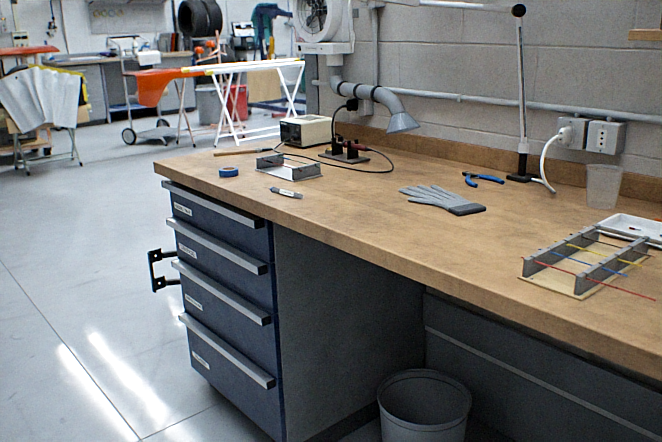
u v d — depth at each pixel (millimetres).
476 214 1332
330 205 1426
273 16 8108
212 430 2011
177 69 6220
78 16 8259
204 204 1737
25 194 4919
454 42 1739
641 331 826
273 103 8730
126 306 2914
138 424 2049
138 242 3761
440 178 1631
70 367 2401
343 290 1785
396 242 1183
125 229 4005
